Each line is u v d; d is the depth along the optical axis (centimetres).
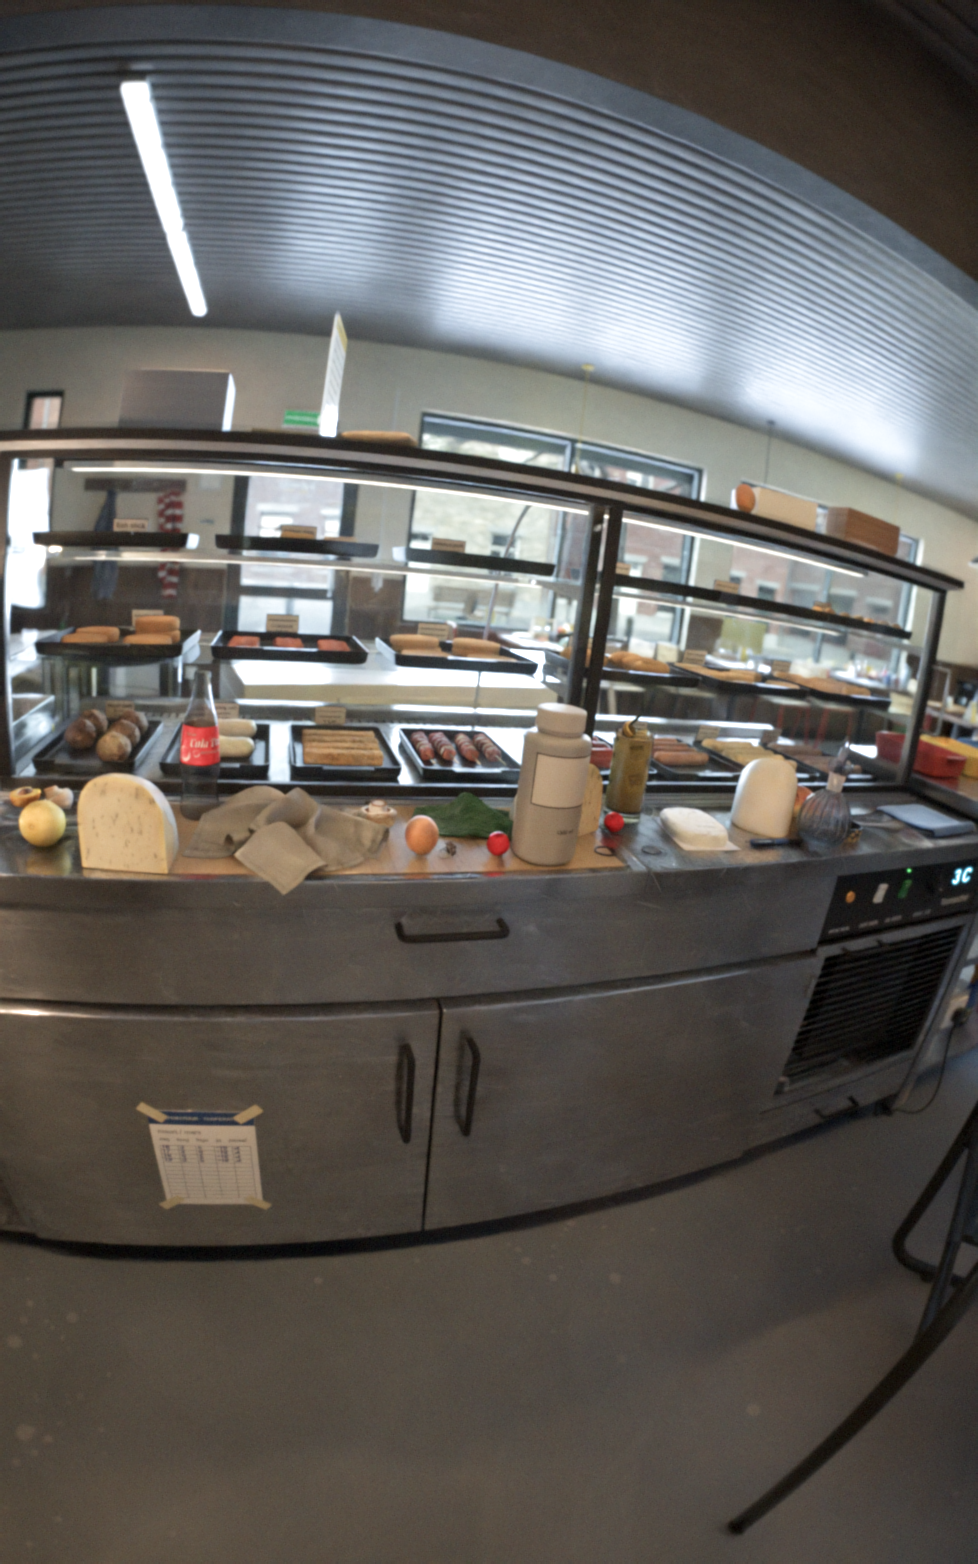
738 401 480.5
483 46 72.7
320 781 114.8
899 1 75.6
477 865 89.5
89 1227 83.8
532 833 90.2
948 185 102.1
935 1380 74.4
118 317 365.9
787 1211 122.9
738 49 80.7
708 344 372.1
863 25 82.9
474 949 91.0
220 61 128.8
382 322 403.7
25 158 158.2
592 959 97.9
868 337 299.5
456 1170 101.4
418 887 83.9
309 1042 85.5
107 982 76.1
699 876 97.6
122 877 72.1
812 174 94.4
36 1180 78.5
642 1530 55.8
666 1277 107.0
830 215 194.1
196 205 227.5
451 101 161.4
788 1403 76.5
